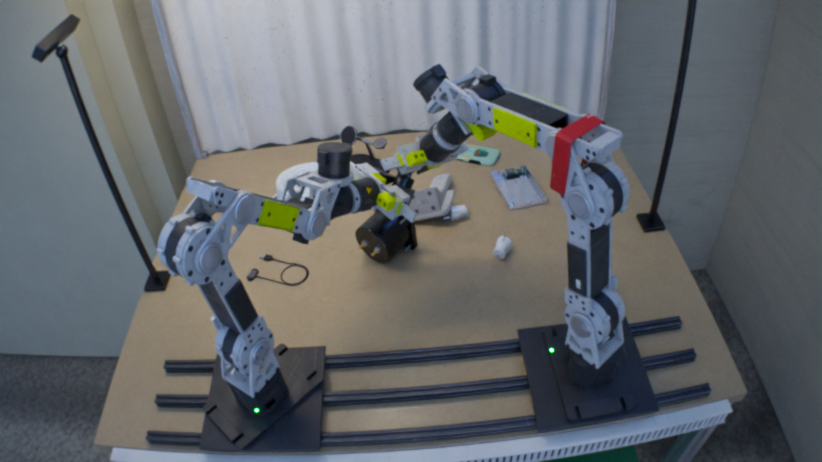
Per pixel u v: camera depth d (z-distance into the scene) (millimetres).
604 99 1603
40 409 1951
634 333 1028
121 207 1087
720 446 1662
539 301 1129
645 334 1033
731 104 1768
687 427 886
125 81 1474
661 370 962
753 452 1611
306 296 1189
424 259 1251
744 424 1708
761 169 1796
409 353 1034
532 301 1131
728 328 2063
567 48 1538
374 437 896
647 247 1221
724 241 2137
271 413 924
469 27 1475
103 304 1955
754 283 1900
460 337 1075
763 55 1632
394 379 1011
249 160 1631
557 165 734
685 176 1978
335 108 1638
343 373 1028
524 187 1425
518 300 1136
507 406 945
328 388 1003
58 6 1196
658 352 995
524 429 900
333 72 1554
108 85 1473
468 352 1024
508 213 1352
